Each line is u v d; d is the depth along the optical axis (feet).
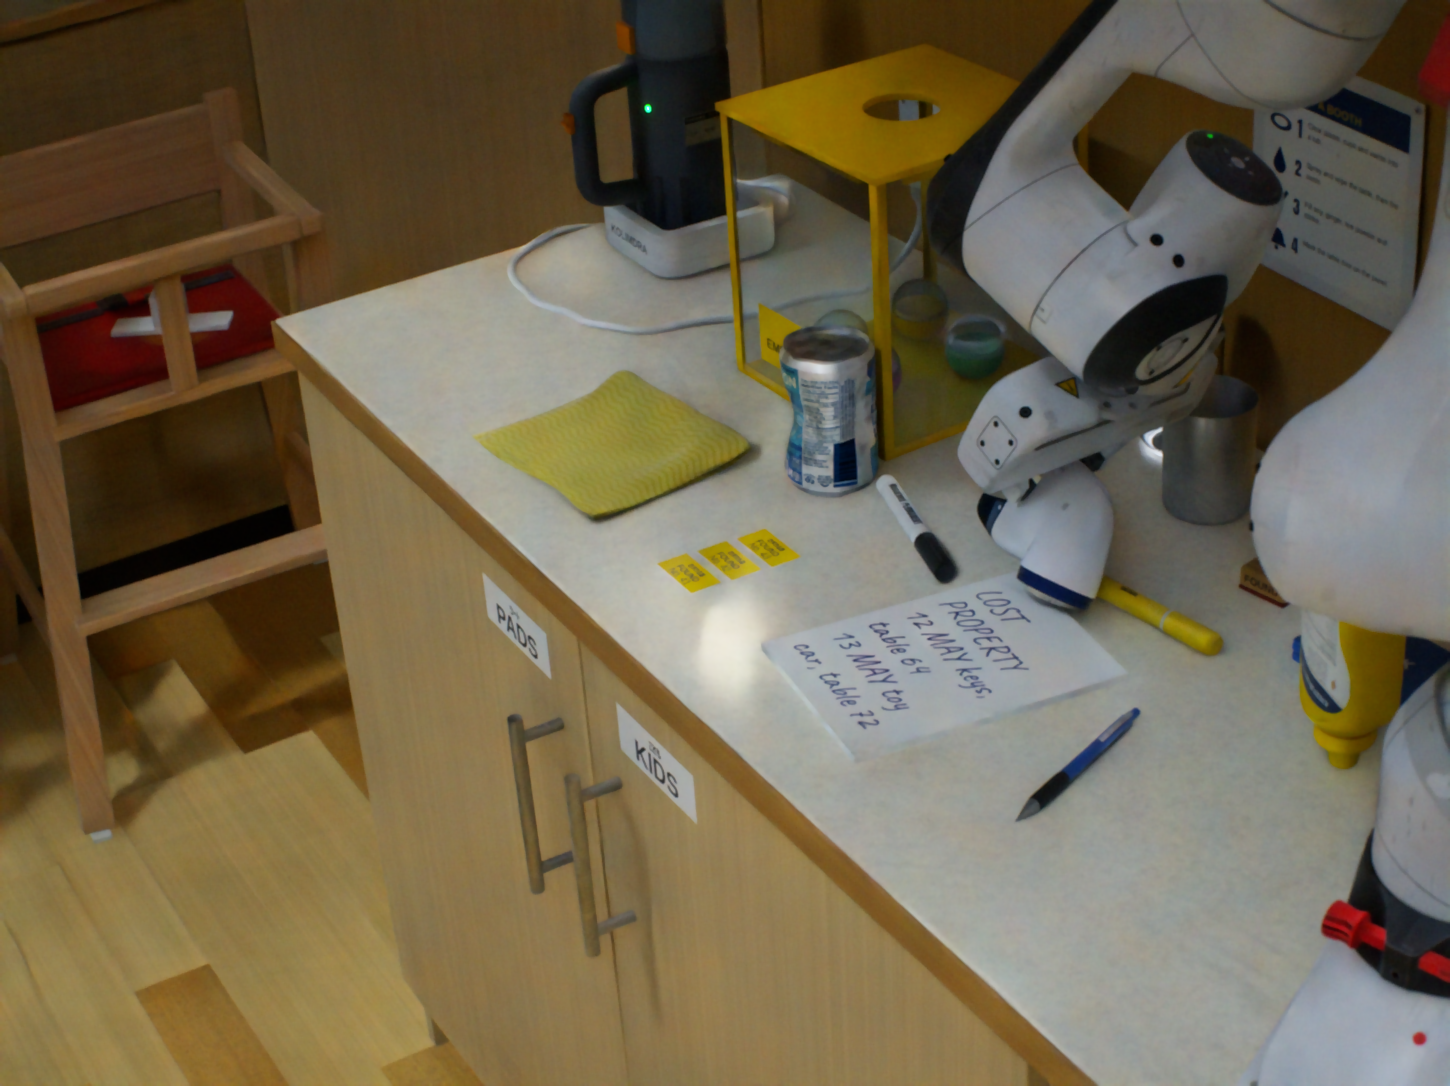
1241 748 5.034
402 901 8.107
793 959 5.349
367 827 9.765
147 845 9.733
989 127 4.750
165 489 11.309
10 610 10.830
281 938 9.192
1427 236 5.347
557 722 6.143
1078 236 4.719
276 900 9.392
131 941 9.213
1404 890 3.857
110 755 10.290
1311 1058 3.900
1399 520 3.503
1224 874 4.688
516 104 11.394
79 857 9.684
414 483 6.581
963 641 5.407
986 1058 4.674
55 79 10.149
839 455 5.959
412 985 8.366
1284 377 5.971
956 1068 4.805
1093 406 5.237
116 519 11.239
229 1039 8.709
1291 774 4.946
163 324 9.228
